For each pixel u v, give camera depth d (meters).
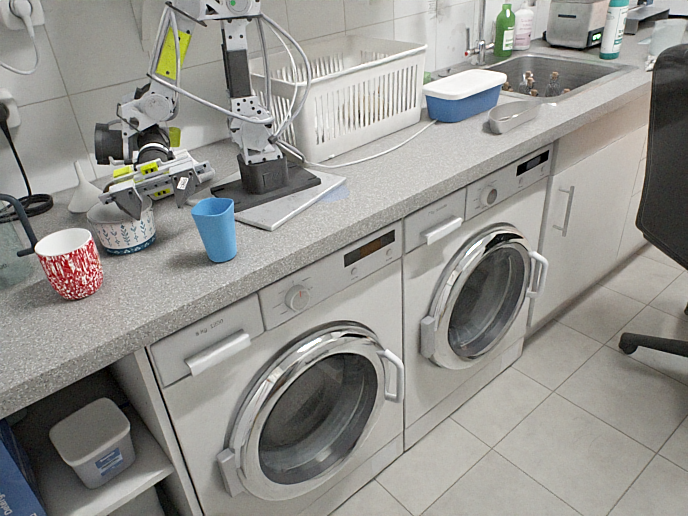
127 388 1.156
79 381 1.282
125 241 0.978
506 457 1.619
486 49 1.935
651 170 1.601
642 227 1.699
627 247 2.200
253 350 1.061
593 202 1.815
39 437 1.147
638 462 1.575
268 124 1.068
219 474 1.133
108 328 0.813
